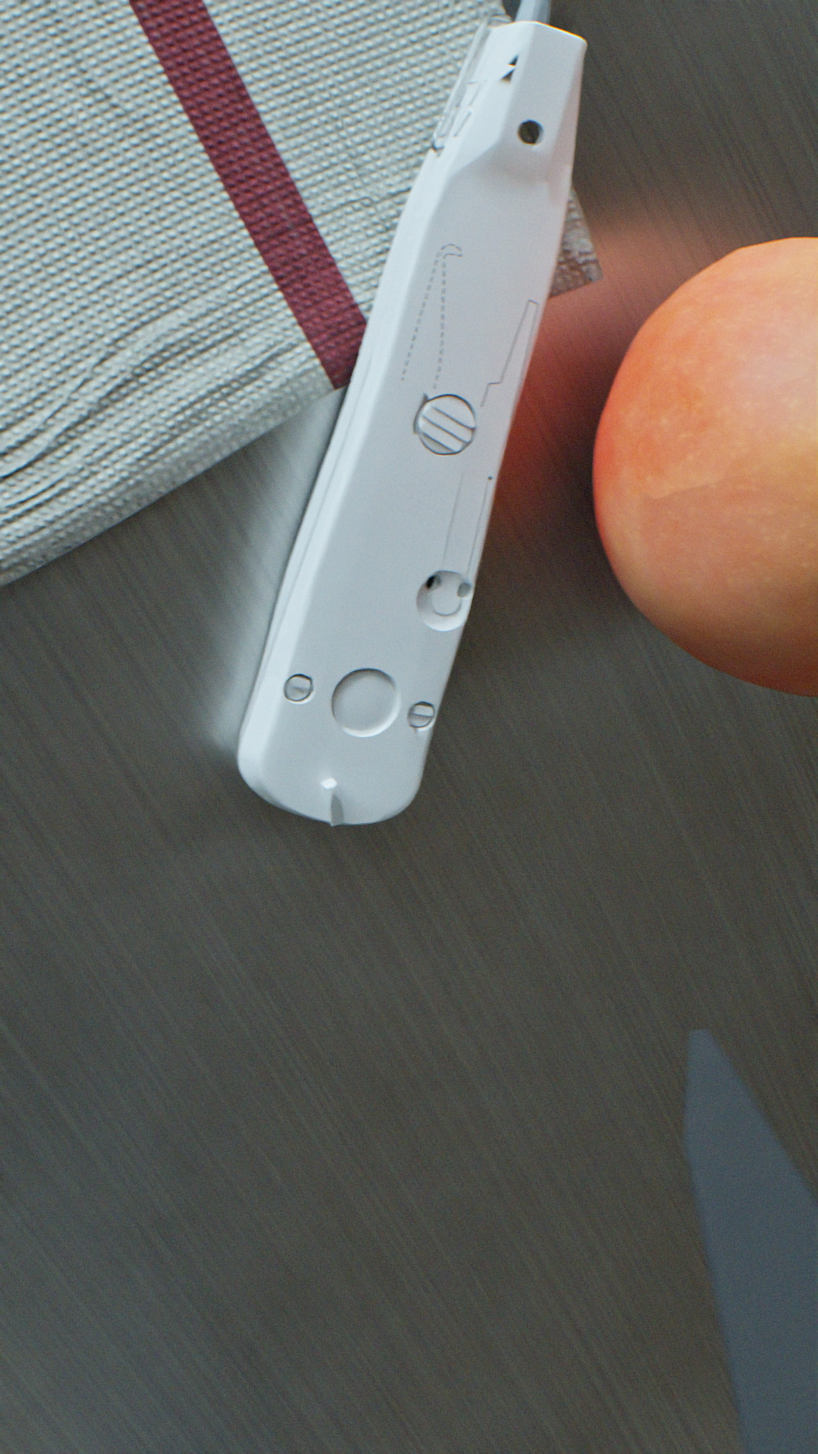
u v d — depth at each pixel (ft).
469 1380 1.314
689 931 1.198
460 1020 1.192
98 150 0.920
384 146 0.945
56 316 0.954
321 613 1.004
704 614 0.914
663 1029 1.225
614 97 0.958
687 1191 1.284
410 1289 1.271
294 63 0.916
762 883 1.193
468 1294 1.283
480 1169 1.242
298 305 0.976
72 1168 1.181
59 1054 1.147
